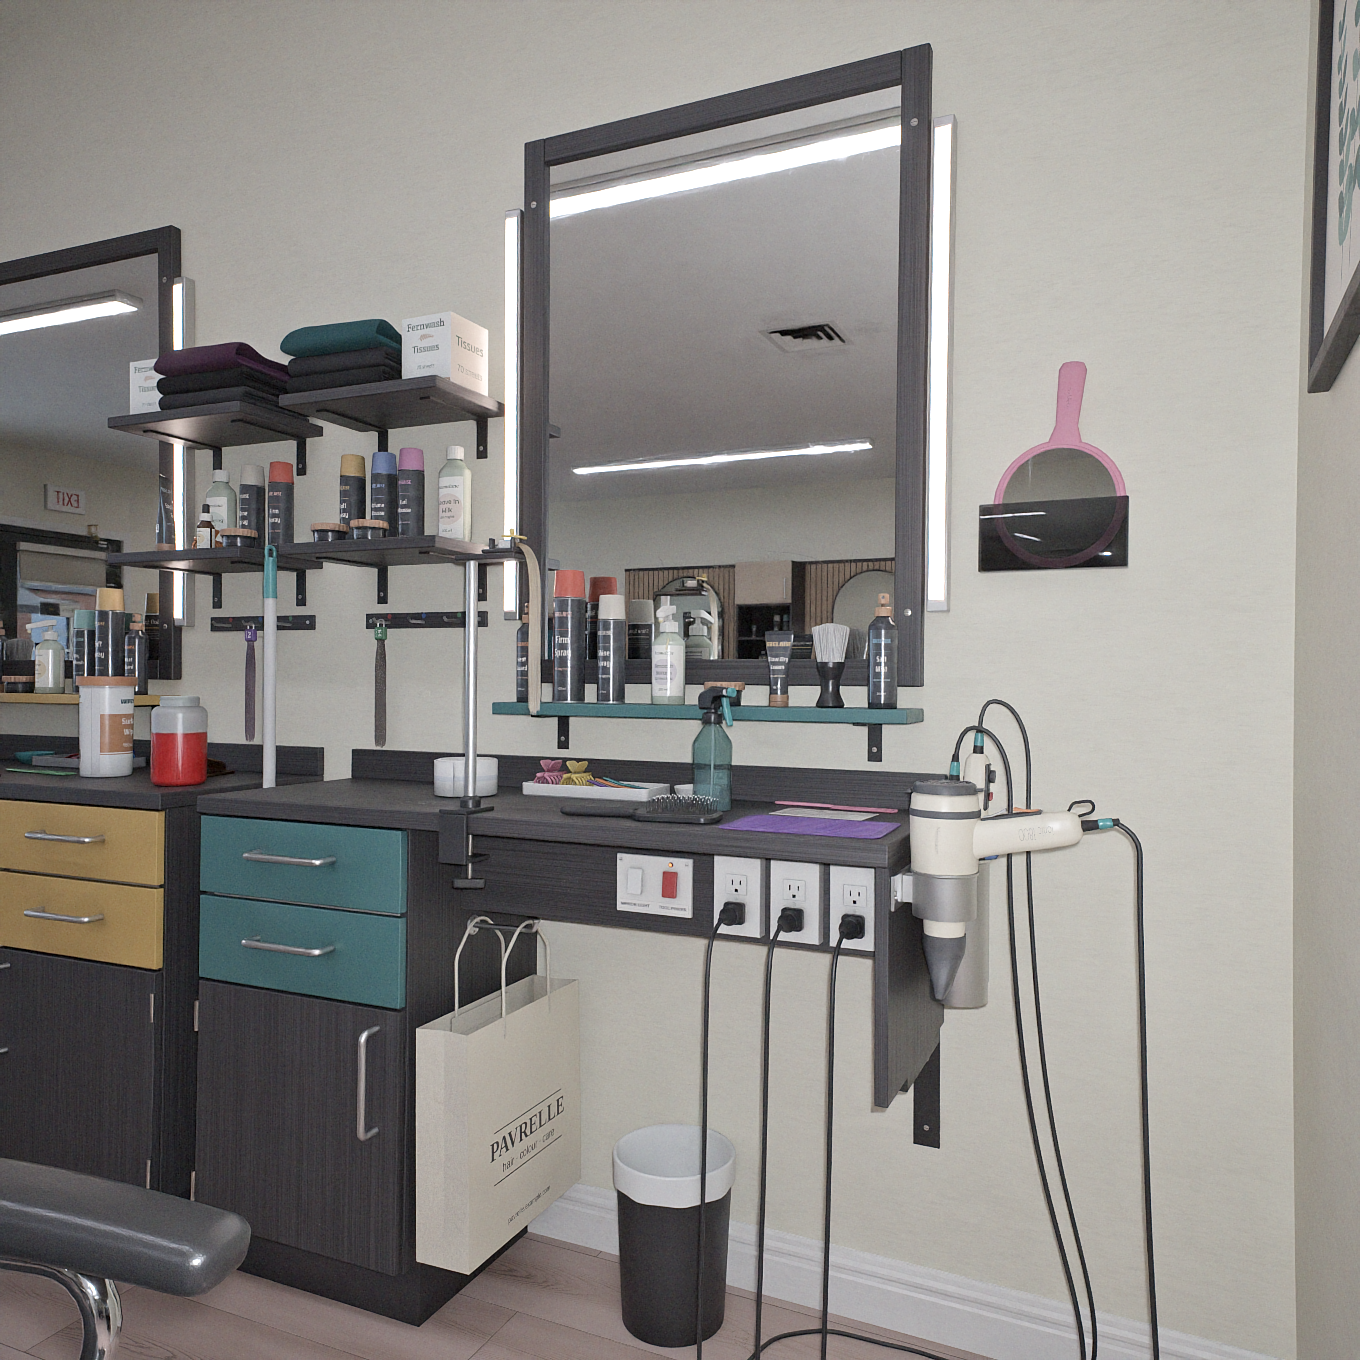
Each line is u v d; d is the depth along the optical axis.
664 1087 1.912
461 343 1.921
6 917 2.055
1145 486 1.580
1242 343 1.529
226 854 1.818
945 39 1.705
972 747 1.684
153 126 2.453
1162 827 1.571
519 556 1.602
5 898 2.057
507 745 2.054
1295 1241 1.496
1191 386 1.556
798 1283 1.792
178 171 2.421
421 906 1.706
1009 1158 1.662
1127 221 1.592
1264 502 1.517
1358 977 0.989
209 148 2.381
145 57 2.462
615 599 1.852
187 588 2.382
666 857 1.631
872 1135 1.753
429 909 1.725
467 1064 1.632
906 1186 1.729
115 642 2.387
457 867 1.792
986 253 1.677
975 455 1.683
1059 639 1.630
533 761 2.005
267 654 2.039
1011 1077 1.660
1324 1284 1.224
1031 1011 1.648
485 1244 1.668
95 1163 1.949
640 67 1.932
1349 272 1.021
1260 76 1.522
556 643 1.885
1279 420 1.509
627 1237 1.701
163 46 2.438
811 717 1.666
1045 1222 1.640
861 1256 1.754
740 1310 1.772
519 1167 1.756
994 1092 1.671
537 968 2.025
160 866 1.896
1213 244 1.545
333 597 2.237
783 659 1.734
